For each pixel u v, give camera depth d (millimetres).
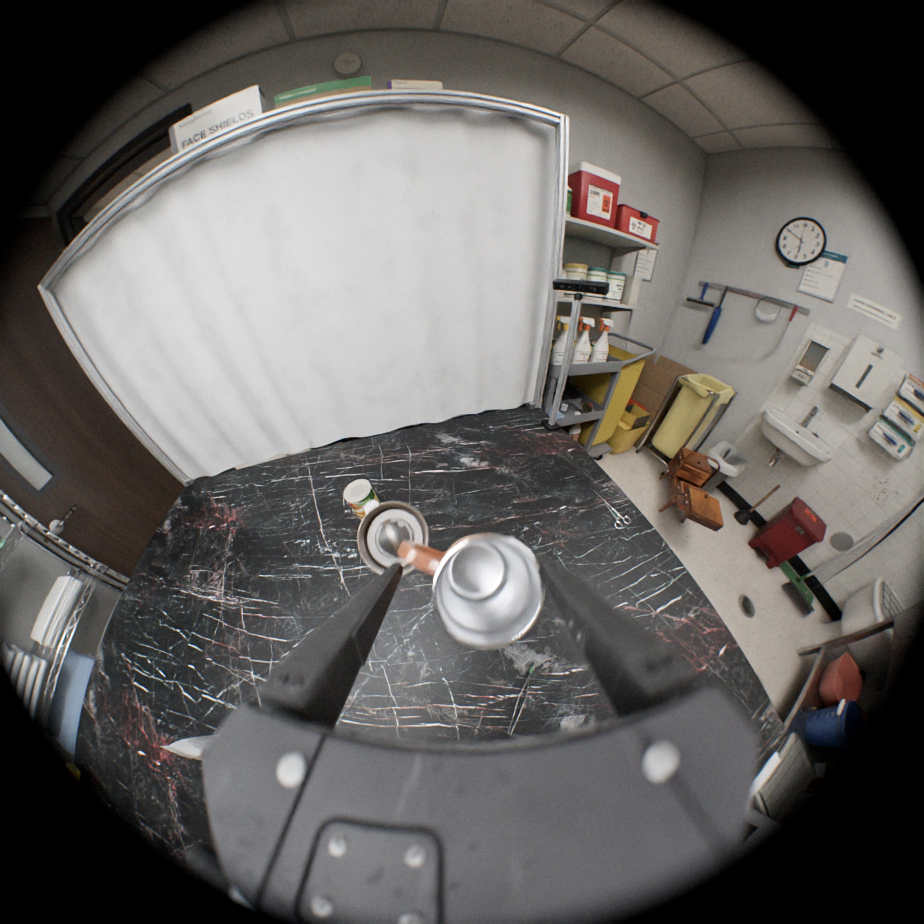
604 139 471
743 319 780
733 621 584
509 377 842
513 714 232
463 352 748
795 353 521
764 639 437
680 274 1057
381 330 629
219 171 185
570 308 1172
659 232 839
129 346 326
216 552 466
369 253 469
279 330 530
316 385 694
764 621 497
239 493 657
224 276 366
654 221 627
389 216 410
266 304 467
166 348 399
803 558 533
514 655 310
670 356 1461
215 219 259
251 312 457
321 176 293
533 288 634
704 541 967
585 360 970
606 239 790
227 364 527
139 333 328
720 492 1206
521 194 412
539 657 301
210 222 258
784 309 500
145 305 291
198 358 471
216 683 221
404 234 447
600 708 215
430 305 602
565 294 932
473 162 345
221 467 758
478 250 524
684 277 1067
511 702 250
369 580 436
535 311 698
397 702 257
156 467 753
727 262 715
